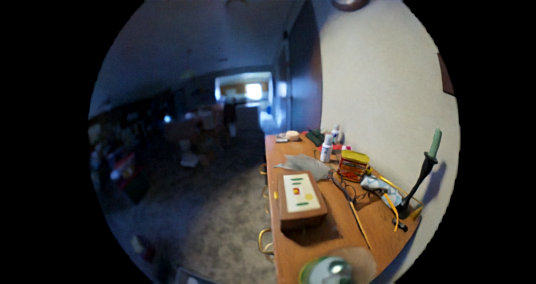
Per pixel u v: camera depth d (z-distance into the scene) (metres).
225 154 1.907
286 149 0.522
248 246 0.530
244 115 3.300
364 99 0.347
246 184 1.214
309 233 0.158
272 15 0.952
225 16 0.800
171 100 3.803
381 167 0.271
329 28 0.392
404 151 0.166
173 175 1.193
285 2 0.634
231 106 4.426
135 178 0.527
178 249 0.299
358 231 0.125
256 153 1.934
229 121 4.426
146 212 0.418
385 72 0.193
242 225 0.712
